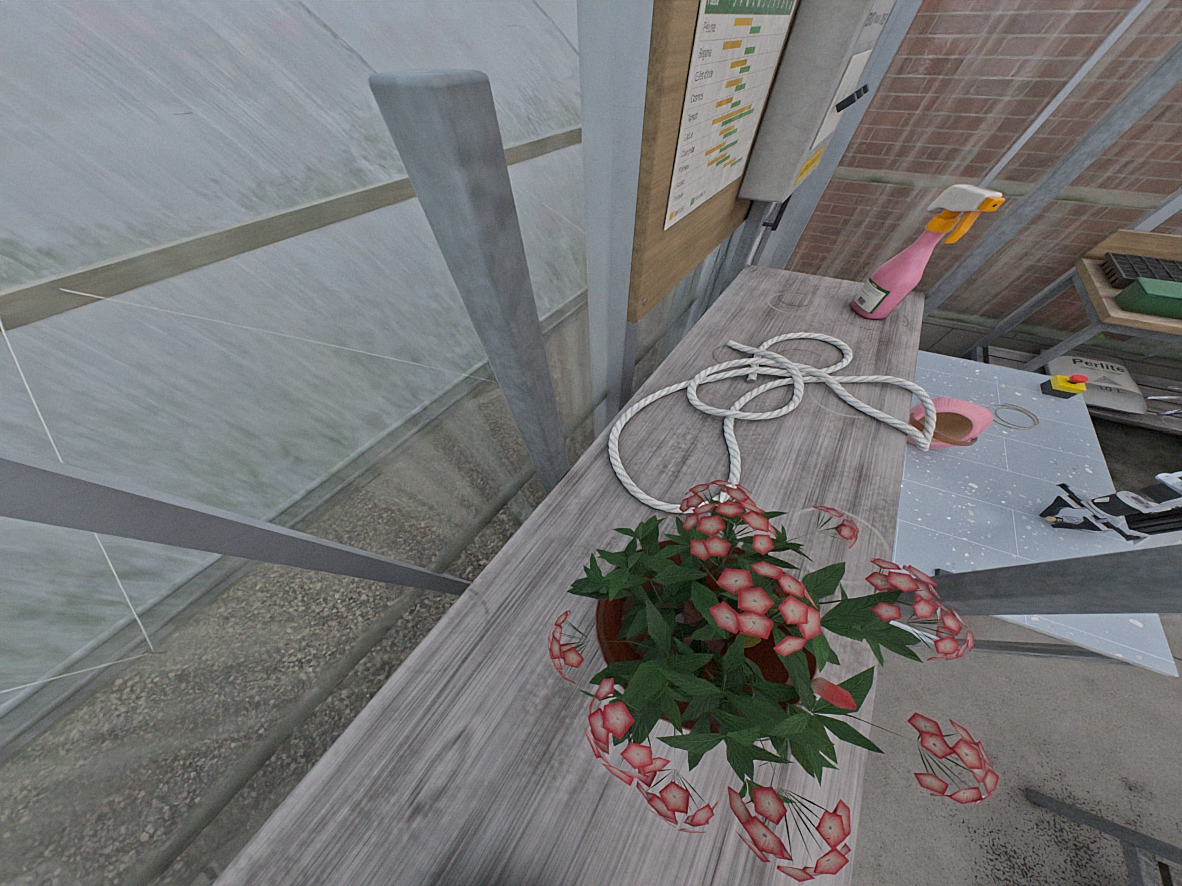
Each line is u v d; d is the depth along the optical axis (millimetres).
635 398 513
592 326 518
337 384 1595
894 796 1018
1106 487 919
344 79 1655
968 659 1234
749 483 417
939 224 507
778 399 509
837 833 97
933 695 1169
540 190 2332
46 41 1148
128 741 1113
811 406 500
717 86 327
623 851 233
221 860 952
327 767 261
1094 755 1071
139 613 1217
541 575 350
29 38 1129
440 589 449
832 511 172
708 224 521
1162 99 1631
